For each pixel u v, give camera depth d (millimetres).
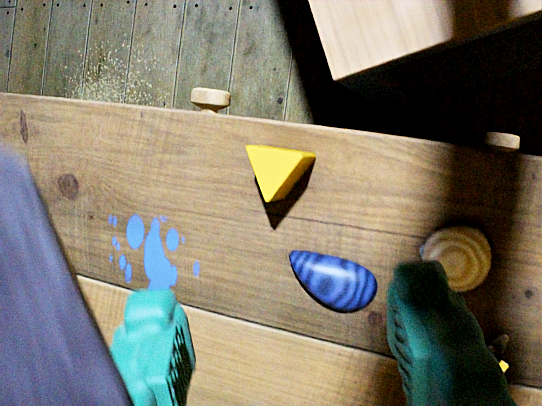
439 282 148
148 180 407
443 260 322
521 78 961
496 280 322
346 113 1089
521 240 315
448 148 327
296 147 363
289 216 368
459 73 864
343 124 1093
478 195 323
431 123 1030
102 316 434
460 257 317
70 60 1329
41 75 1368
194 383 407
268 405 386
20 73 1396
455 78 867
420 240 338
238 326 389
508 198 316
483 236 314
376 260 349
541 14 473
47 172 443
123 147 412
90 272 434
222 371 397
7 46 1408
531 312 316
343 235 356
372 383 356
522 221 314
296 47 1116
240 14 1154
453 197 328
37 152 445
